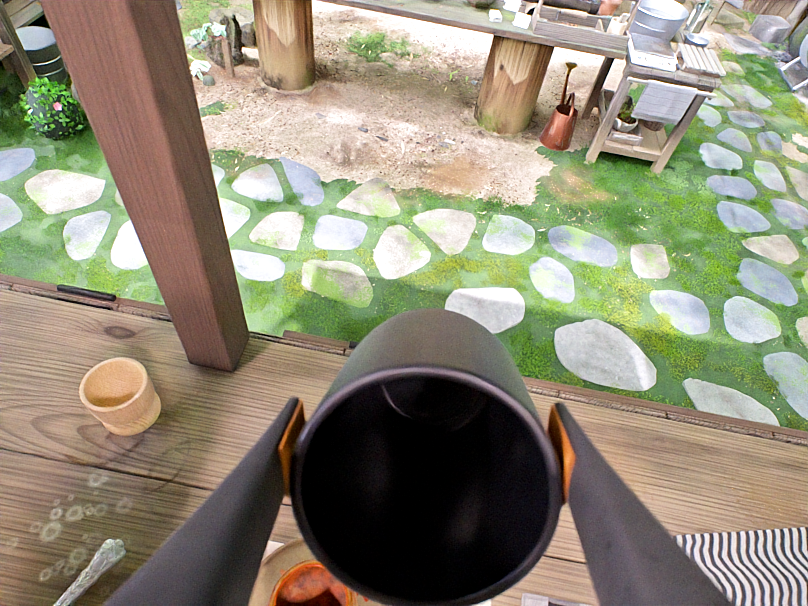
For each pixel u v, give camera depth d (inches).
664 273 76.71
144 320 22.26
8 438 18.51
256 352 21.94
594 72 114.87
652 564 4.15
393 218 77.14
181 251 15.57
